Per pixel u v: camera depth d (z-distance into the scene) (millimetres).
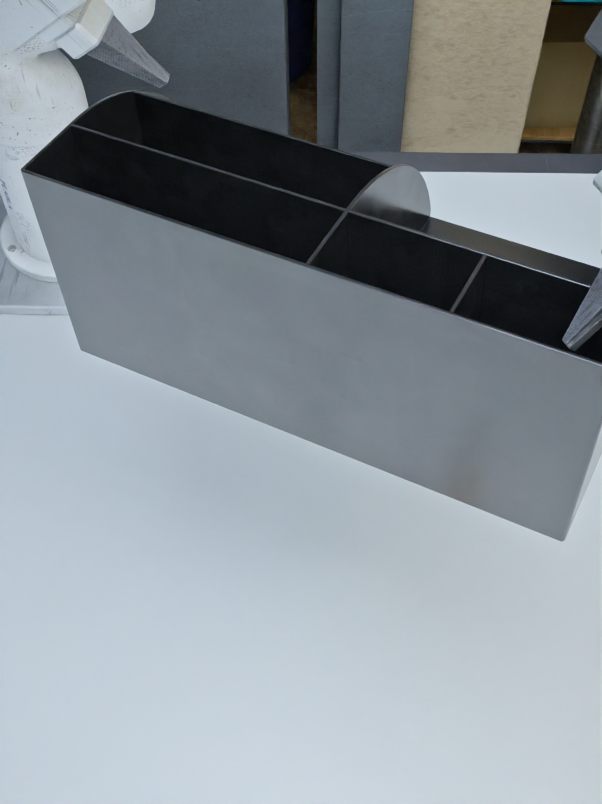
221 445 882
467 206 1031
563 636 784
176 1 1315
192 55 1384
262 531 836
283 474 865
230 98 1441
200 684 768
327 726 749
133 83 1429
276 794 724
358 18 1325
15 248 986
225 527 839
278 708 757
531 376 413
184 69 1404
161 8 1325
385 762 735
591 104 1787
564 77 2100
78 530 840
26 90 804
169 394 912
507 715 752
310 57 2511
